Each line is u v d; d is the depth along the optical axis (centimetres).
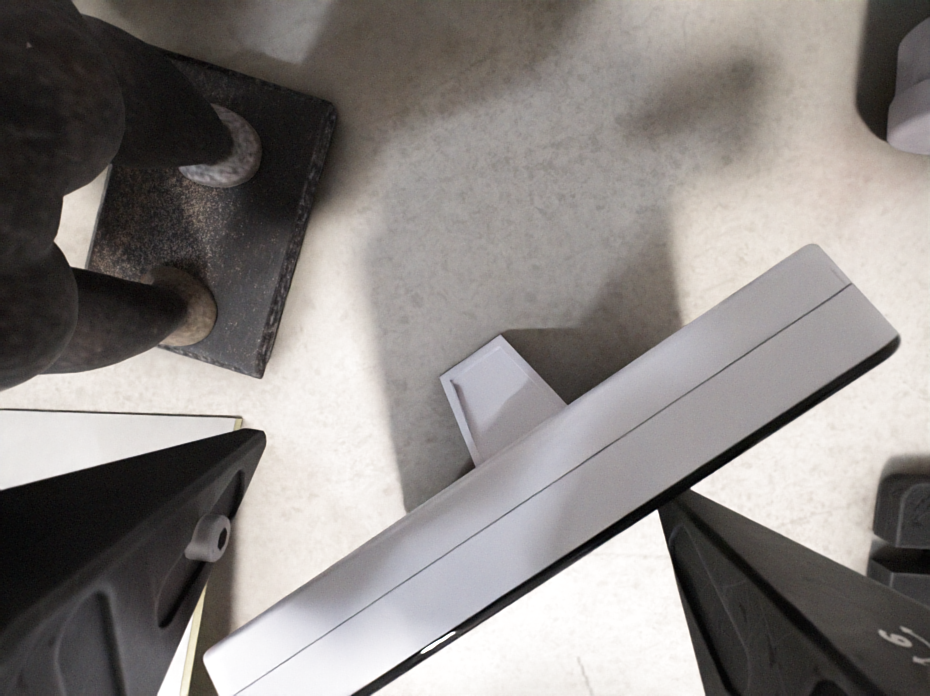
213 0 16.2
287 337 17.2
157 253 15.9
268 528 17.8
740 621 6.6
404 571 6.9
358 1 16.1
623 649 18.0
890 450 17.2
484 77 16.3
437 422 17.4
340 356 17.2
